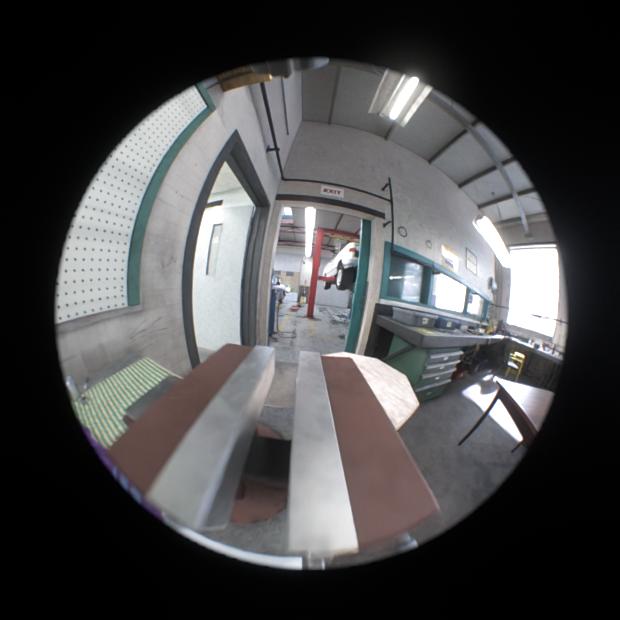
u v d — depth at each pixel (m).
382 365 1.213
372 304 1.612
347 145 1.064
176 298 0.383
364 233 1.588
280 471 0.057
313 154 1.125
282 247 8.369
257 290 1.394
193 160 0.180
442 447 0.421
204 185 0.314
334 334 3.472
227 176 0.927
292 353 2.183
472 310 2.747
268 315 1.679
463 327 1.284
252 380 0.065
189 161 0.167
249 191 0.842
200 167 0.235
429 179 1.156
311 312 5.144
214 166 0.295
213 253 1.394
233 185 1.132
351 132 0.954
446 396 1.023
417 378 0.929
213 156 0.252
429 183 1.182
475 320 1.727
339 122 0.832
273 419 0.177
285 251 9.314
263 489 0.053
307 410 0.051
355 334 1.869
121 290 0.124
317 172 1.217
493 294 1.676
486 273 1.569
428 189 1.221
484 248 1.428
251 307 1.384
